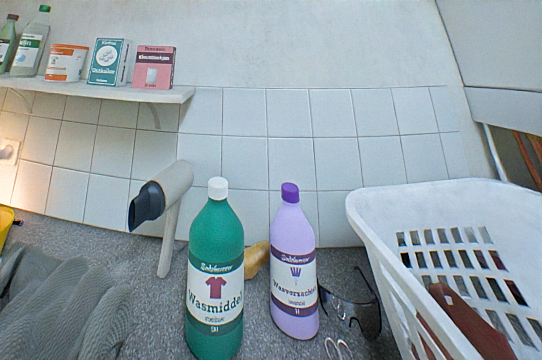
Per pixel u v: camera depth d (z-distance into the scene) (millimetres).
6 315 253
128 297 267
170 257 396
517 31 425
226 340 255
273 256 330
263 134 561
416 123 533
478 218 322
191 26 708
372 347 262
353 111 563
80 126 599
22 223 460
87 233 467
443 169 480
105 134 587
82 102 628
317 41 656
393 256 219
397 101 561
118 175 542
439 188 354
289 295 294
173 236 418
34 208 513
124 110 611
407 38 634
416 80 582
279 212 367
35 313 254
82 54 599
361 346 263
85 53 615
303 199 491
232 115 587
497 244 303
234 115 586
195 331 262
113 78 537
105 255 410
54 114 617
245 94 607
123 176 540
